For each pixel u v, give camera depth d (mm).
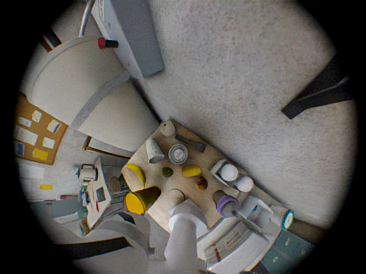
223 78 84
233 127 148
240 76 64
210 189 232
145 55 80
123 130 291
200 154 308
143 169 292
